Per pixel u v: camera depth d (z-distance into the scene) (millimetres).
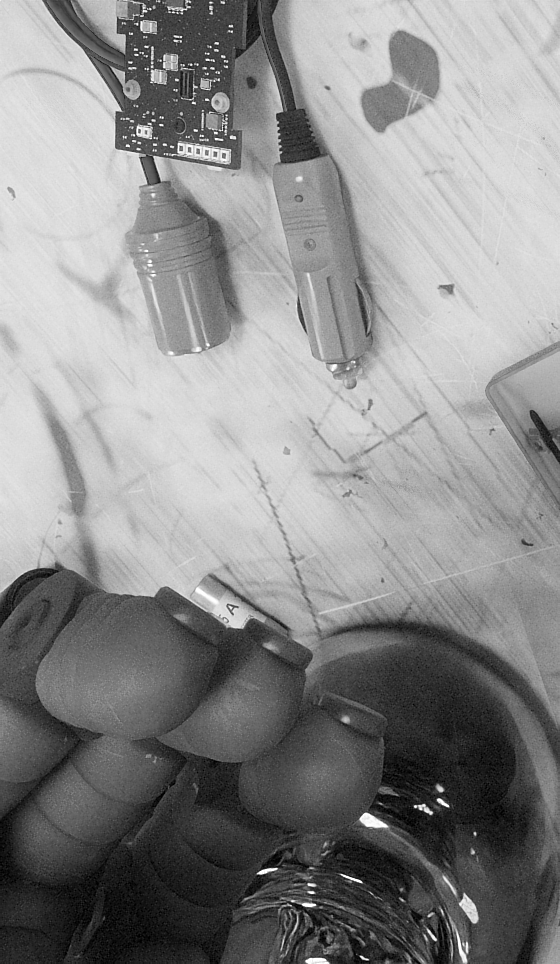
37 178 312
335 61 281
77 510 351
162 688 93
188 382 325
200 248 290
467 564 324
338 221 280
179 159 274
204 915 120
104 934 118
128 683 92
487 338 298
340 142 288
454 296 296
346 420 317
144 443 336
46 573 352
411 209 290
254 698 105
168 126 274
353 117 285
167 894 119
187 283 287
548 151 276
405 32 274
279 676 108
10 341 334
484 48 271
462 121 278
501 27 268
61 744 105
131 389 330
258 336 314
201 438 331
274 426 323
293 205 278
